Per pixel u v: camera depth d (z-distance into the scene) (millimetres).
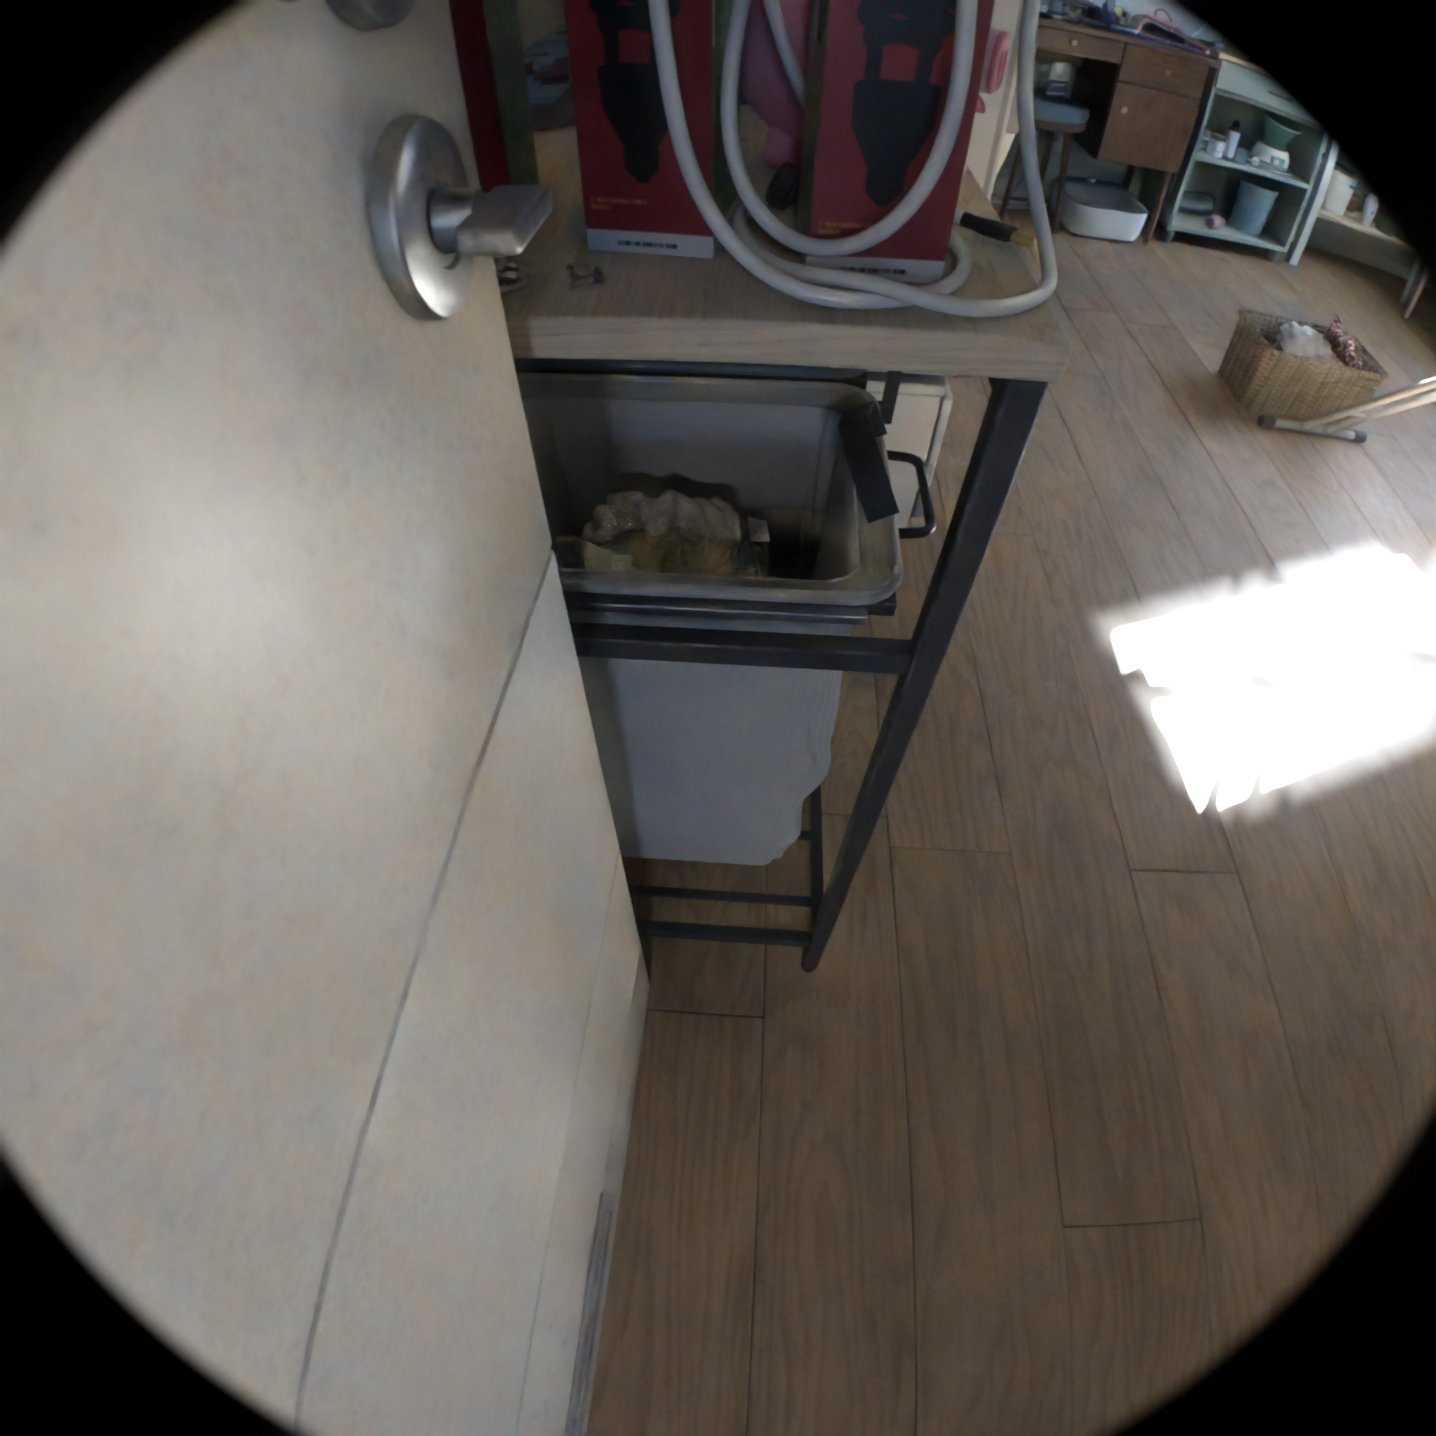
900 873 1107
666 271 334
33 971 97
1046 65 2530
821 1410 710
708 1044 961
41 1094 96
